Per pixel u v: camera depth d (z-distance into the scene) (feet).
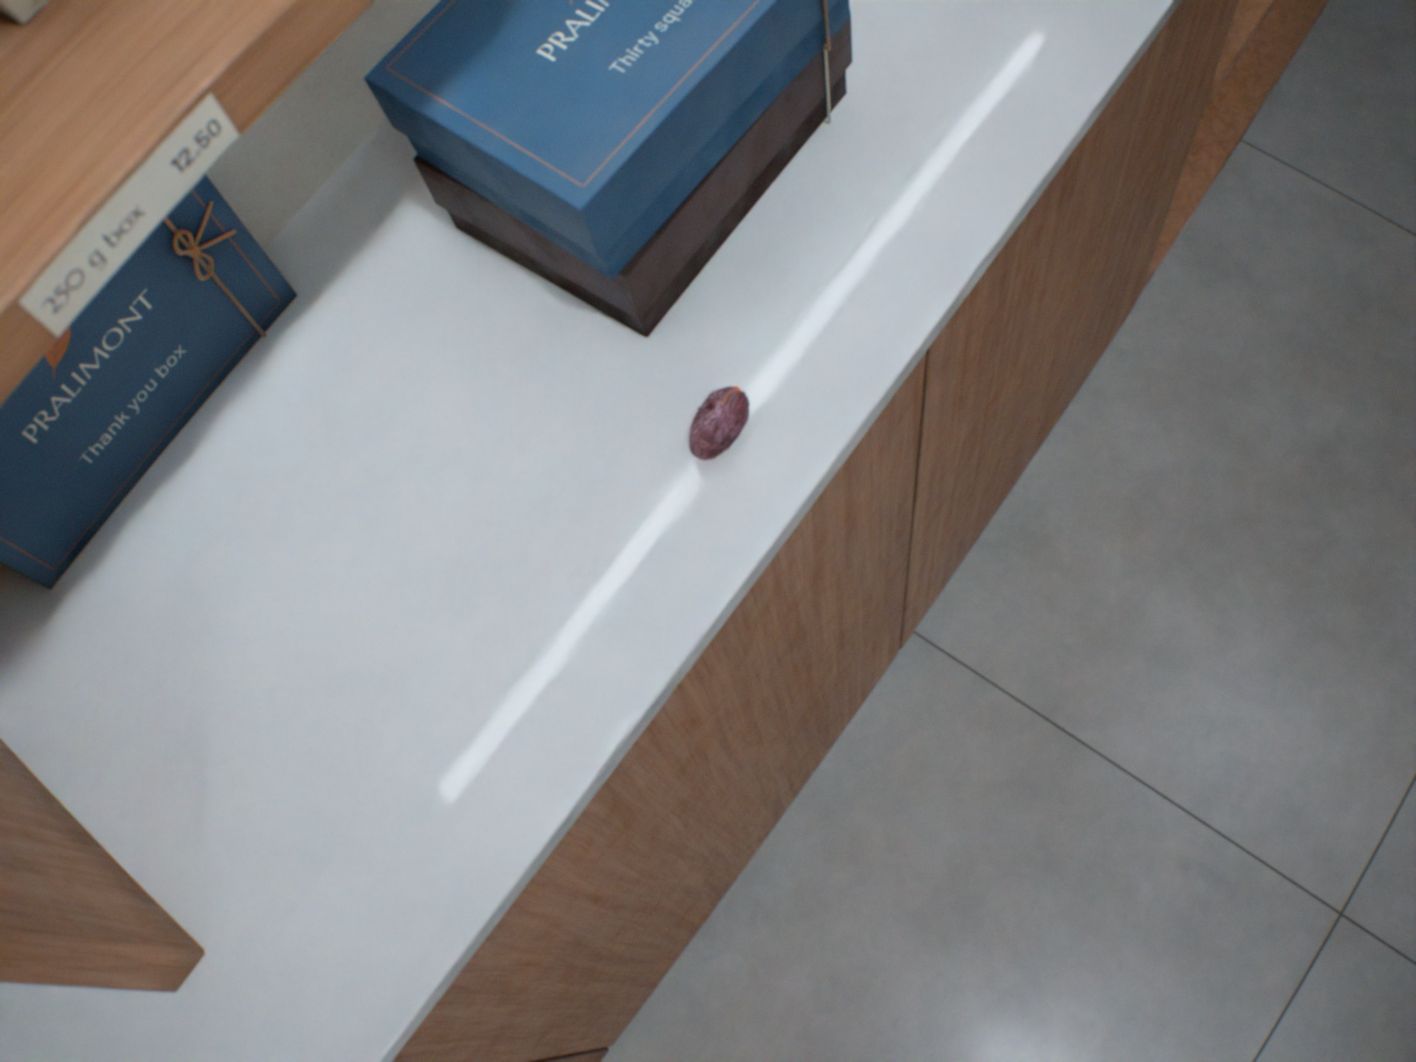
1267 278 5.352
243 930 2.076
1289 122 5.632
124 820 2.175
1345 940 4.346
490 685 2.179
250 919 2.082
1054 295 3.399
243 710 2.221
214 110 1.228
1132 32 2.508
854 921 4.633
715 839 3.636
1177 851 4.558
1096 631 4.902
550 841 2.079
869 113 2.508
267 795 2.158
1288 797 4.566
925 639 4.984
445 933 2.034
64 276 1.182
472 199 2.294
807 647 3.180
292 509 2.354
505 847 2.074
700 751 2.823
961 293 2.351
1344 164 5.514
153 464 2.435
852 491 2.660
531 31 2.052
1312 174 5.515
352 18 1.317
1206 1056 4.277
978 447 3.685
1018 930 4.539
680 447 2.293
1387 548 4.851
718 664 2.520
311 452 2.393
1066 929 4.516
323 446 2.394
